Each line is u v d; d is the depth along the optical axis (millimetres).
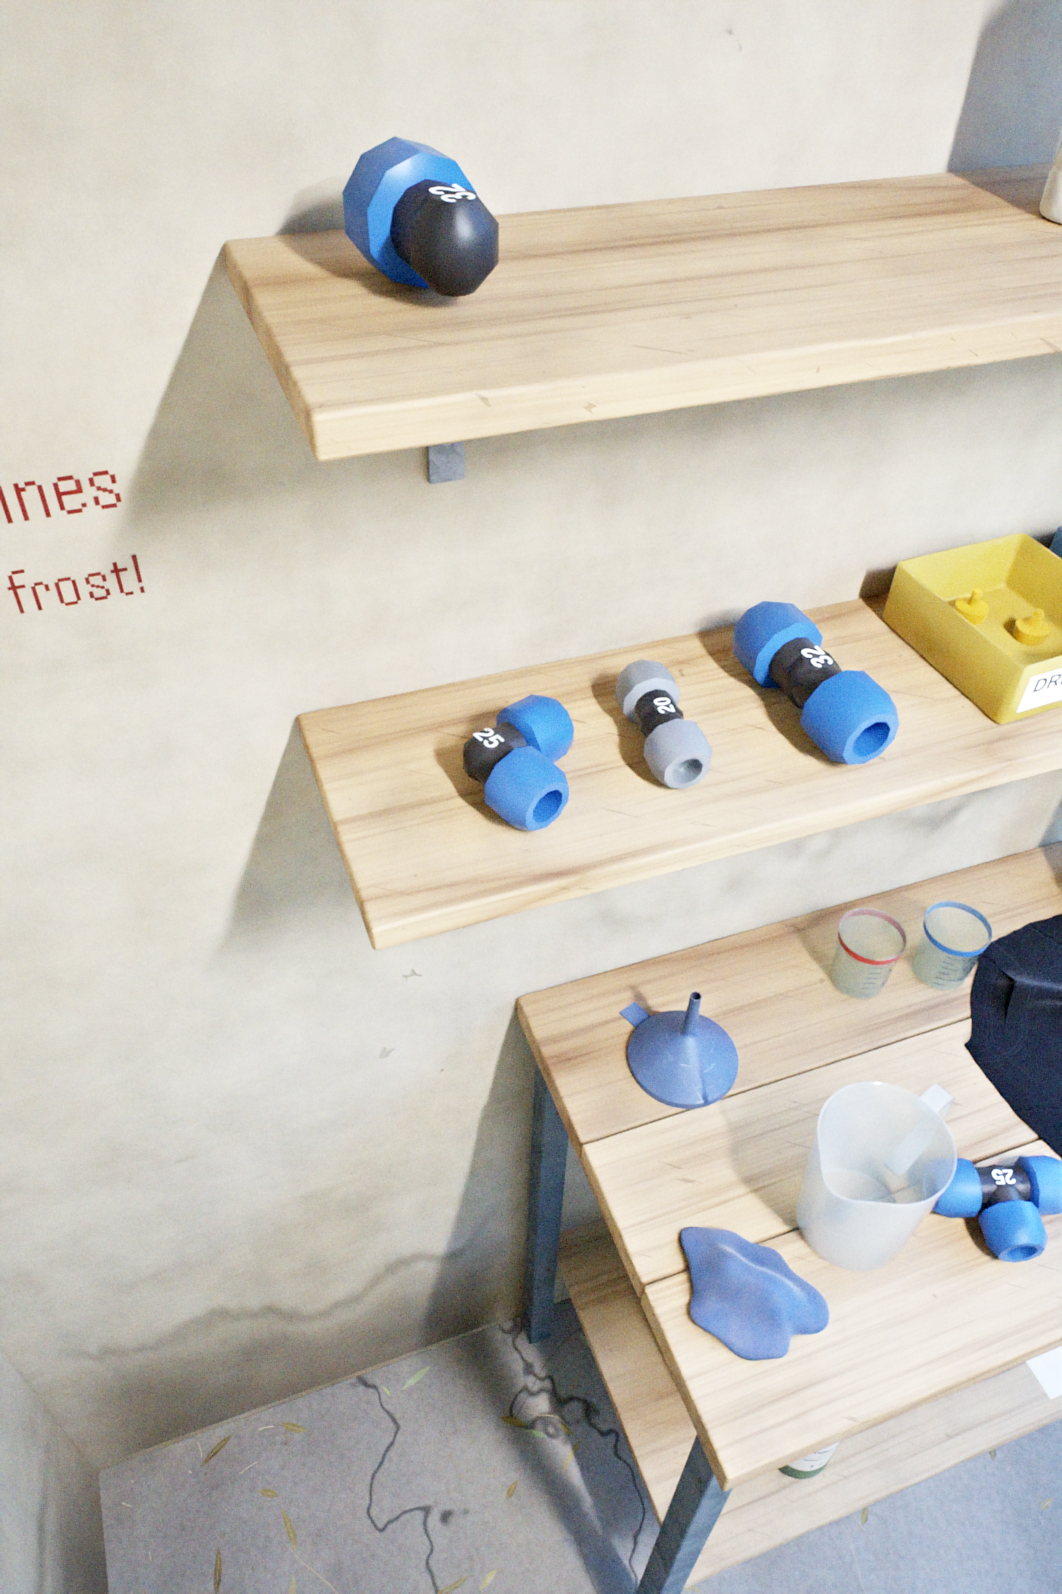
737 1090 1113
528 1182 1488
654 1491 1375
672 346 522
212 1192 1238
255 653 794
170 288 618
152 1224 1239
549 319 541
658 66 629
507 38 594
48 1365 1367
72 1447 1511
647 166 664
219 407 670
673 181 675
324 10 558
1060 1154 1069
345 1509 1596
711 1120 1088
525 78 610
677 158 667
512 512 790
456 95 604
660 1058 1102
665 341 526
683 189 680
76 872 869
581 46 609
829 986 1205
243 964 1007
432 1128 1311
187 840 887
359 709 845
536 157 639
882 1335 948
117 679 769
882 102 687
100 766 812
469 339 522
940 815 1243
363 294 558
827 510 891
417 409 478
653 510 832
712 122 660
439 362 503
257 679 809
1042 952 1242
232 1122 1163
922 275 595
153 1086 1078
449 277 517
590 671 884
